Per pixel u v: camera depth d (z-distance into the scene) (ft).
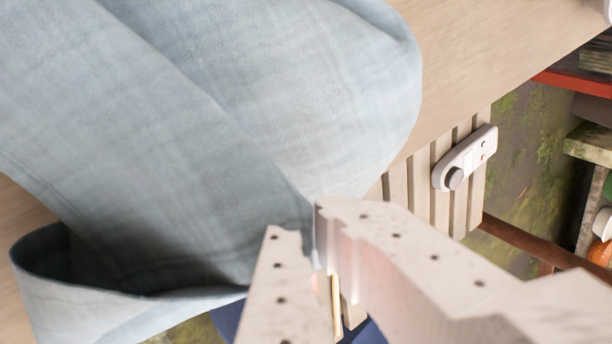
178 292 0.412
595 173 8.759
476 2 0.932
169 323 0.590
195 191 0.357
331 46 0.481
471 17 0.939
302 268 0.294
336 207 0.358
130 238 0.438
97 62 0.339
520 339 0.197
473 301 0.253
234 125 0.363
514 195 8.441
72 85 0.348
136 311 0.424
